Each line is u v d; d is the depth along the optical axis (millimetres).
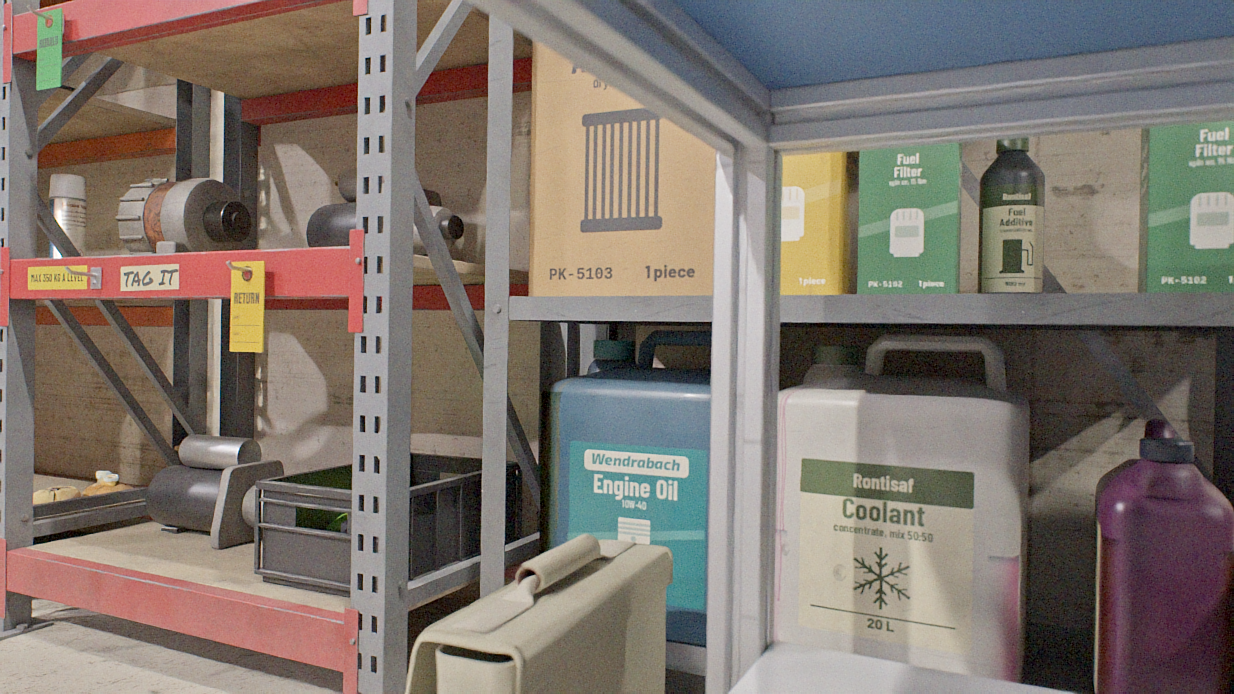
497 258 1100
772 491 759
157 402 1984
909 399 962
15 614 1415
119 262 1271
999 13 551
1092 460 1159
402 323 1073
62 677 1235
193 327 1877
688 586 1075
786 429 1026
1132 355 1139
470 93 1567
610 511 1117
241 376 1815
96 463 2080
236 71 1610
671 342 1197
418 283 1557
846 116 709
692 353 1410
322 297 1107
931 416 945
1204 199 810
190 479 1509
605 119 1083
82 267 1308
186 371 1923
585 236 1096
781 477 1030
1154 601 877
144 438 2003
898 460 961
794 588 1018
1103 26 570
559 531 1151
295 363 1795
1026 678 989
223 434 1839
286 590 1211
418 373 1655
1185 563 865
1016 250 958
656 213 1054
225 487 1439
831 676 692
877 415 972
